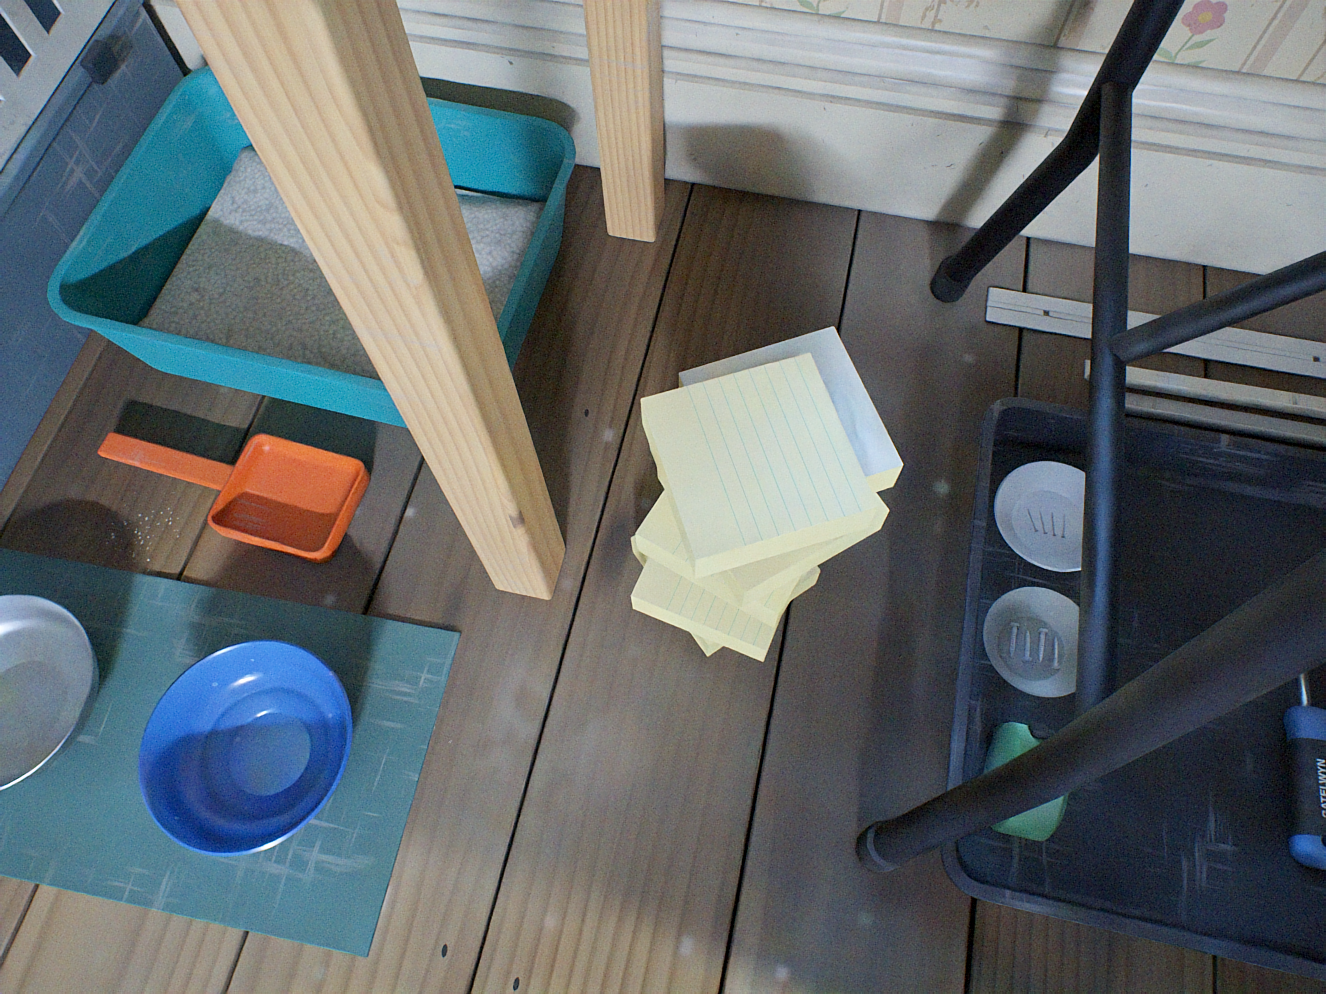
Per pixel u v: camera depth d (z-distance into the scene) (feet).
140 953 2.043
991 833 2.096
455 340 1.345
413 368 1.406
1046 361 2.627
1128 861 2.065
